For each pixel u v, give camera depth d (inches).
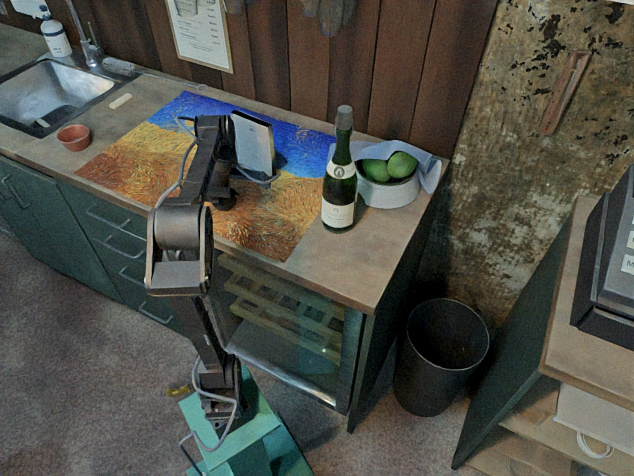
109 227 57.16
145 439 66.56
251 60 57.47
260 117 58.77
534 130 47.04
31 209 66.52
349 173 39.98
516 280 62.30
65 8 67.44
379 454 65.32
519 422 49.56
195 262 25.44
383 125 54.61
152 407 69.71
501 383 52.02
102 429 67.49
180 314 27.05
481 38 42.58
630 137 42.99
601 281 35.57
